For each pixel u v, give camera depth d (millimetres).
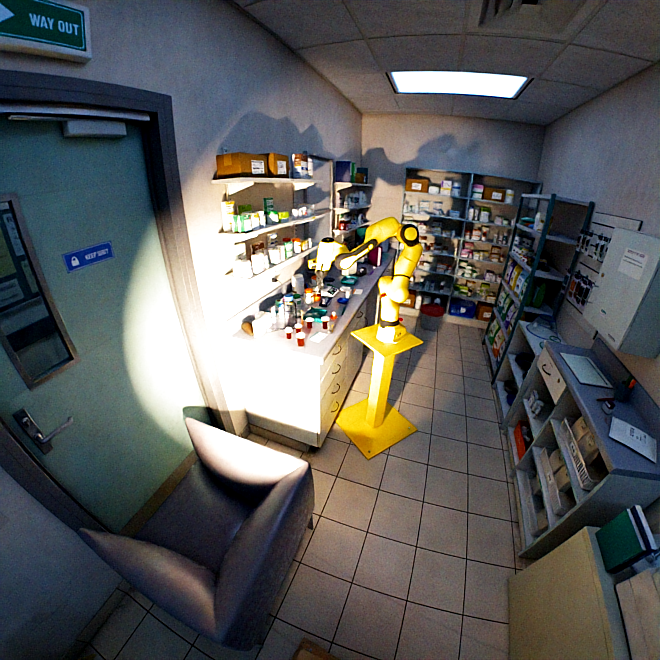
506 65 1352
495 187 2956
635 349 950
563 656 531
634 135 1061
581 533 741
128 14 571
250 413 1917
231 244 1467
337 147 2577
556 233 2044
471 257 3247
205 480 1192
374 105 2675
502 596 1024
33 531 616
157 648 801
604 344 1329
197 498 1087
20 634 487
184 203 1096
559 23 806
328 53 1497
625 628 419
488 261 3169
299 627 966
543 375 1512
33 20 343
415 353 3060
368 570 1211
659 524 664
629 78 1005
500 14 878
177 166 992
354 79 1957
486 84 1746
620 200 1252
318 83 1902
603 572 582
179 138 967
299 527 1016
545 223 1758
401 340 1698
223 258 1431
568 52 1000
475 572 1153
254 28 1105
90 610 784
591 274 1547
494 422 2122
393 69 1707
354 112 2815
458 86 1895
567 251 1950
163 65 773
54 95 495
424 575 1171
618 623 442
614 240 1068
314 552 1296
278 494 940
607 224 1375
